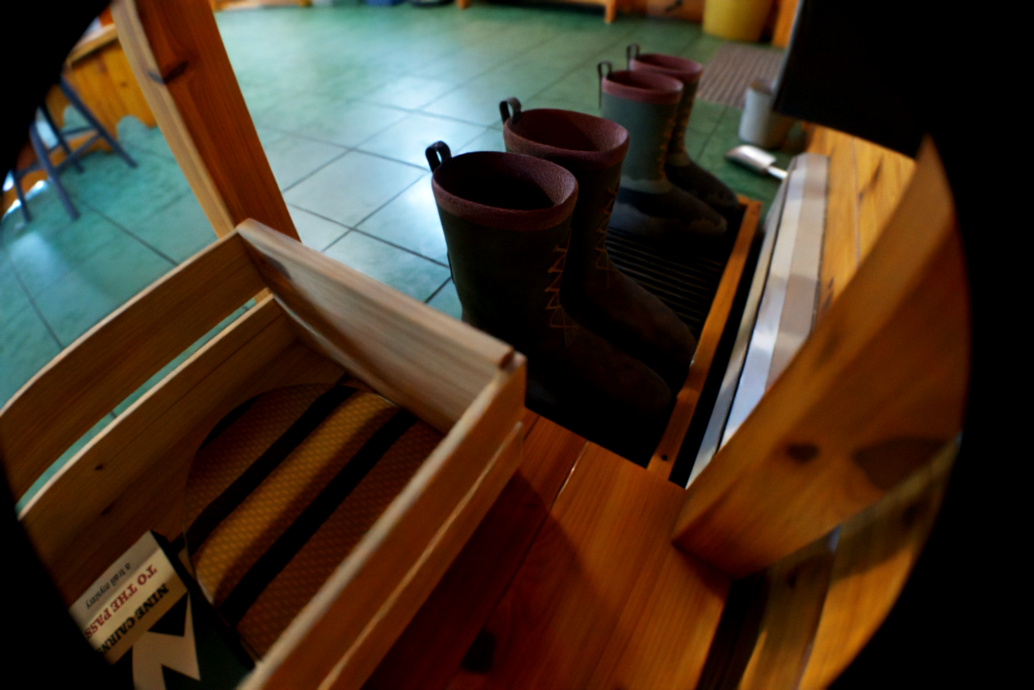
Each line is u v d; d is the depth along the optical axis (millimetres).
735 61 1773
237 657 254
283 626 276
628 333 621
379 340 325
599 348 574
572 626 288
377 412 389
